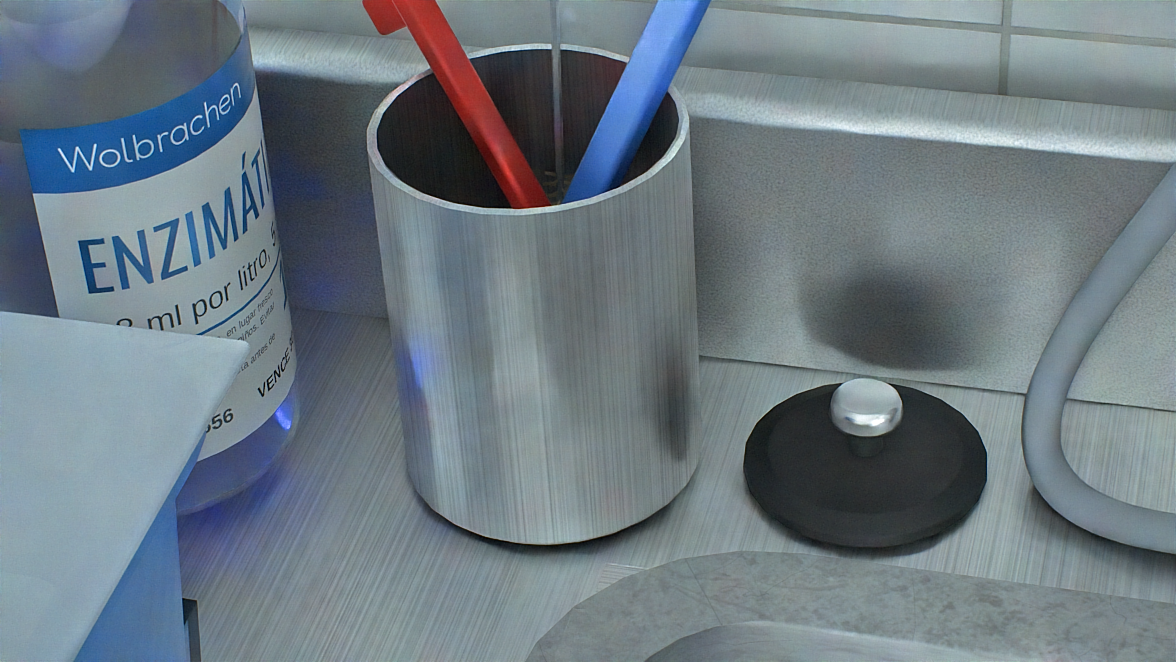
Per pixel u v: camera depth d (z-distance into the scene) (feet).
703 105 2.397
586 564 2.343
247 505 2.429
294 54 2.490
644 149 2.359
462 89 2.307
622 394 2.268
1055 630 2.239
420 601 2.316
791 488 2.375
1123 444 2.435
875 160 2.380
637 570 2.334
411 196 2.170
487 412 2.266
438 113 2.353
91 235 2.201
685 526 2.376
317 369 2.585
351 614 2.307
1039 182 2.350
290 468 2.468
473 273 2.180
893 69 2.452
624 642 2.253
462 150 2.390
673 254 2.242
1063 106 2.352
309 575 2.350
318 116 2.509
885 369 2.523
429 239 2.183
